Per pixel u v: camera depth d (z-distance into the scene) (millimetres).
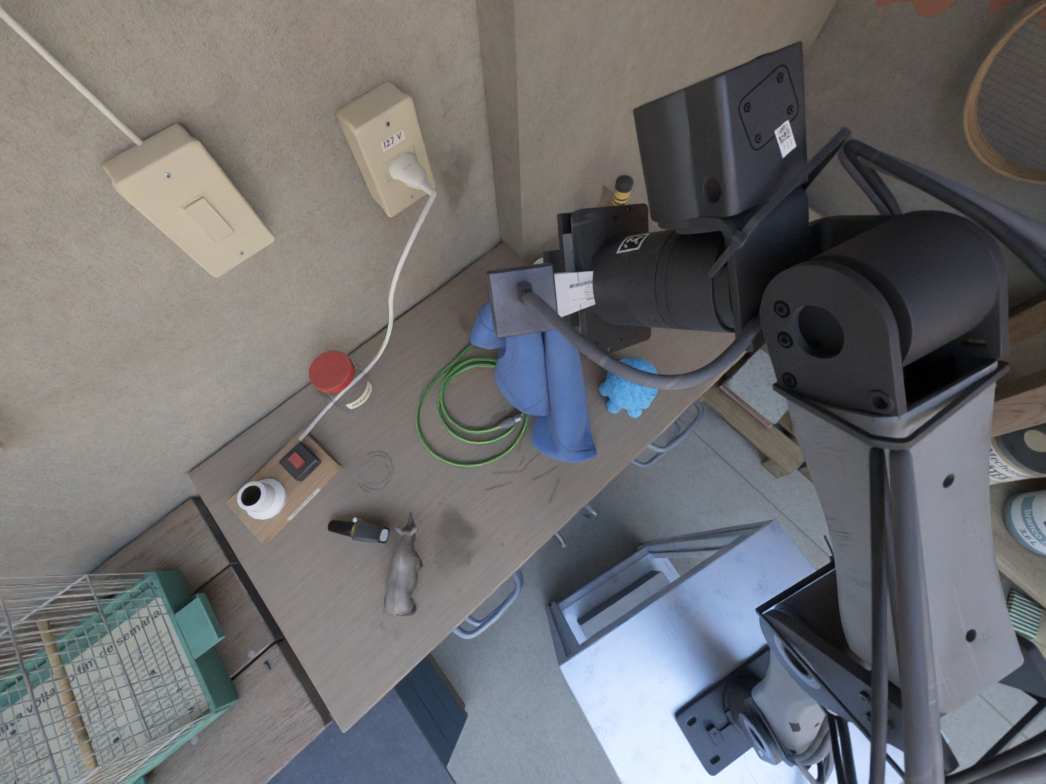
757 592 625
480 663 1327
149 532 710
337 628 596
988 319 165
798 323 197
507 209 714
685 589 630
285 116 422
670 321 266
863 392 169
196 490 736
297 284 572
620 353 724
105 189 369
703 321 248
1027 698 1244
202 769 596
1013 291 1160
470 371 723
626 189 649
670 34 724
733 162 187
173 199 372
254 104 398
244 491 614
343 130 464
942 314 154
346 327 698
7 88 295
